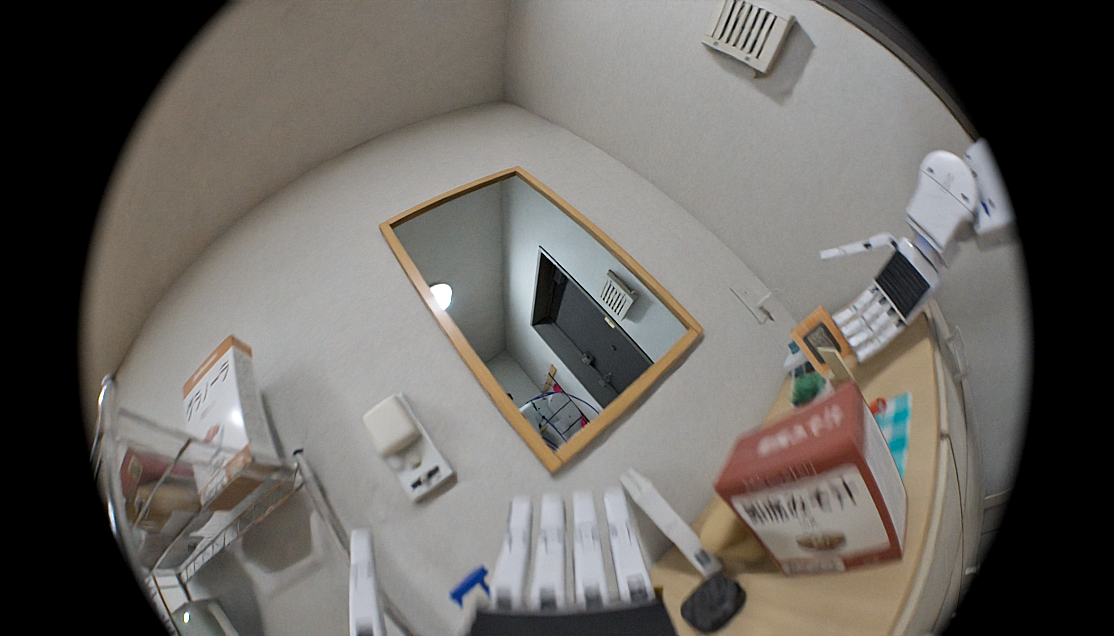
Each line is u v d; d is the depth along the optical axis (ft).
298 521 0.977
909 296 0.536
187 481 0.531
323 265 1.641
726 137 1.626
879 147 0.711
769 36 0.739
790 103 1.051
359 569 0.329
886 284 0.648
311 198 1.940
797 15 0.491
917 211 0.377
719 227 2.209
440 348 1.515
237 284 1.464
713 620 0.522
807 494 0.407
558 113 2.713
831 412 0.413
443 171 2.197
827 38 0.472
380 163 2.216
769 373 1.748
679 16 1.081
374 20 1.212
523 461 1.334
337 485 1.120
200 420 0.697
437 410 1.376
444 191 2.070
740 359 1.756
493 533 1.168
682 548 0.823
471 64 2.403
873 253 1.147
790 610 0.389
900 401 0.535
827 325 1.150
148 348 0.944
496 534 1.168
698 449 1.461
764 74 1.035
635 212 2.232
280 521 0.941
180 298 1.269
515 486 1.278
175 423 0.876
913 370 0.532
